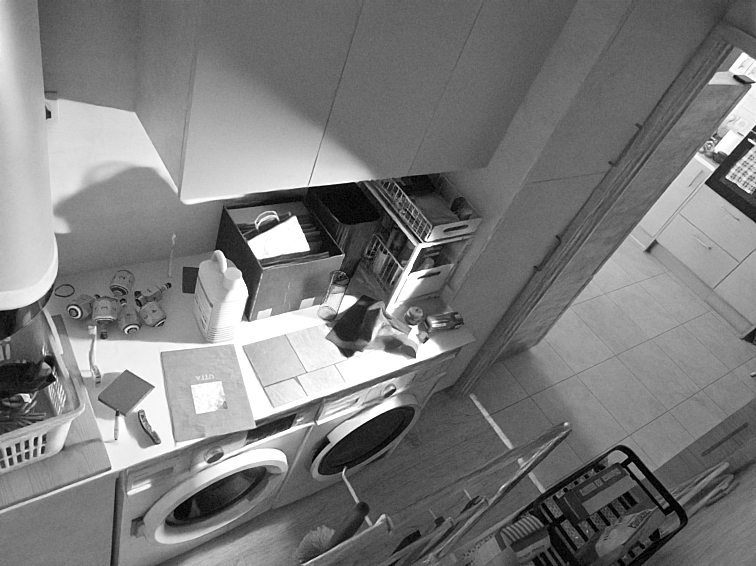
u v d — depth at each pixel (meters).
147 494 1.651
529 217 2.069
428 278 2.067
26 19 0.885
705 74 1.877
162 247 1.884
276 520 2.363
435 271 2.056
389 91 1.447
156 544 1.842
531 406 3.272
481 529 2.633
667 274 4.840
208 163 1.305
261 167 1.400
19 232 1.083
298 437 1.968
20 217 1.066
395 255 2.158
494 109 1.737
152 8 1.246
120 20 1.313
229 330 1.730
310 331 1.901
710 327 4.472
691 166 4.548
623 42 1.585
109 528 1.788
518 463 2.961
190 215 1.848
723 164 4.346
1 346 1.506
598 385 3.582
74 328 1.633
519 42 1.579
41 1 1.206
